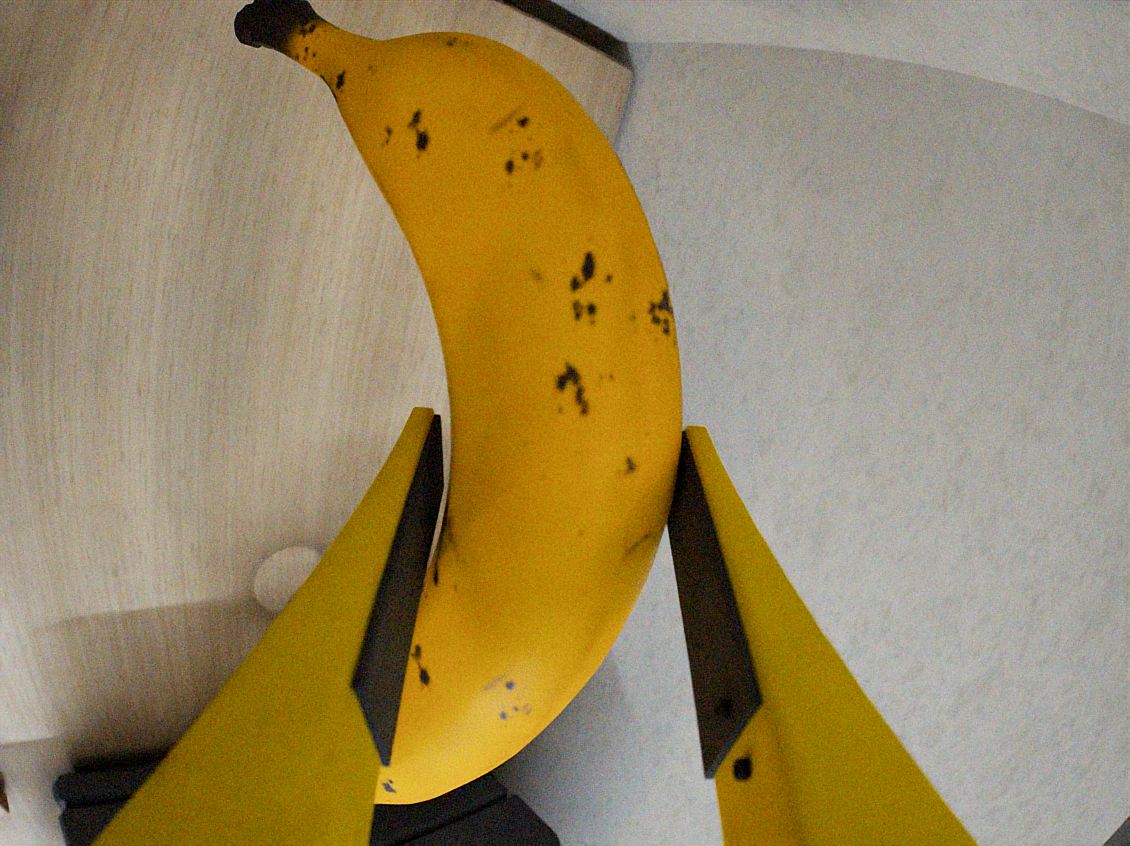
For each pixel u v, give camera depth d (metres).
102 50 0.123
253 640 0.260
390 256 0.239
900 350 0.208
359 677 0.053
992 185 0.175
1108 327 0.147
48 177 0.129
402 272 0.246
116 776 0.200
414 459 0.083
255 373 0.217
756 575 0.069
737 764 0.054
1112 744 0.133
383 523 0.071
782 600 0.065
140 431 0.190
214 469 0.218
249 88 0.168
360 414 0.259
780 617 0.063
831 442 0.231
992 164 0.173
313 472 0.253
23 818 0.168
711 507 0.080
